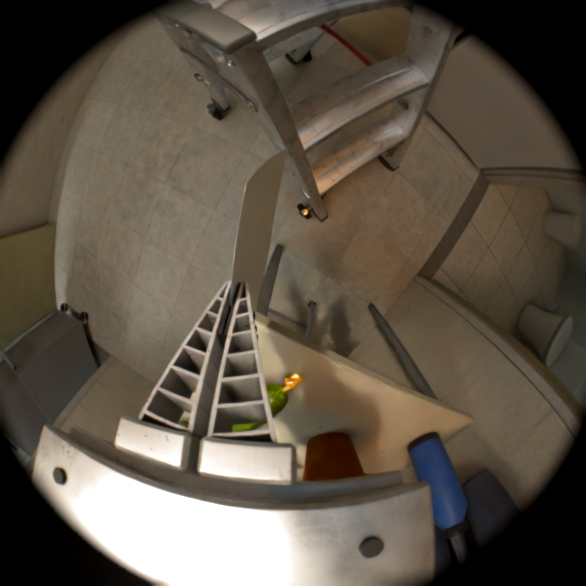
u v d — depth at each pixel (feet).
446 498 0.661
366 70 0.811
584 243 1.620
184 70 1.808
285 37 0.342
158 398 0.193
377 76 0.825
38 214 2.253
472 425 1.249
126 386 3.809
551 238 2.403
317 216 2.689
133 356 4.071
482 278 3.170
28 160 1.268
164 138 2.325
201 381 0.207
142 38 1.215
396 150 1.956
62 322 3.085
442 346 2.101
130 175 2.523
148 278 3.273
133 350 3.990
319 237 2.997
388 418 1.032
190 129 2.304
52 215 2.613
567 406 0.484
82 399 2.749
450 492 0.681
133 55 1.406
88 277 3.259
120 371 3.982
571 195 1.387
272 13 0.262
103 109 1.866
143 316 3.599
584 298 2.070
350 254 3.090
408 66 0.745
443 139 2.232
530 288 3.208
